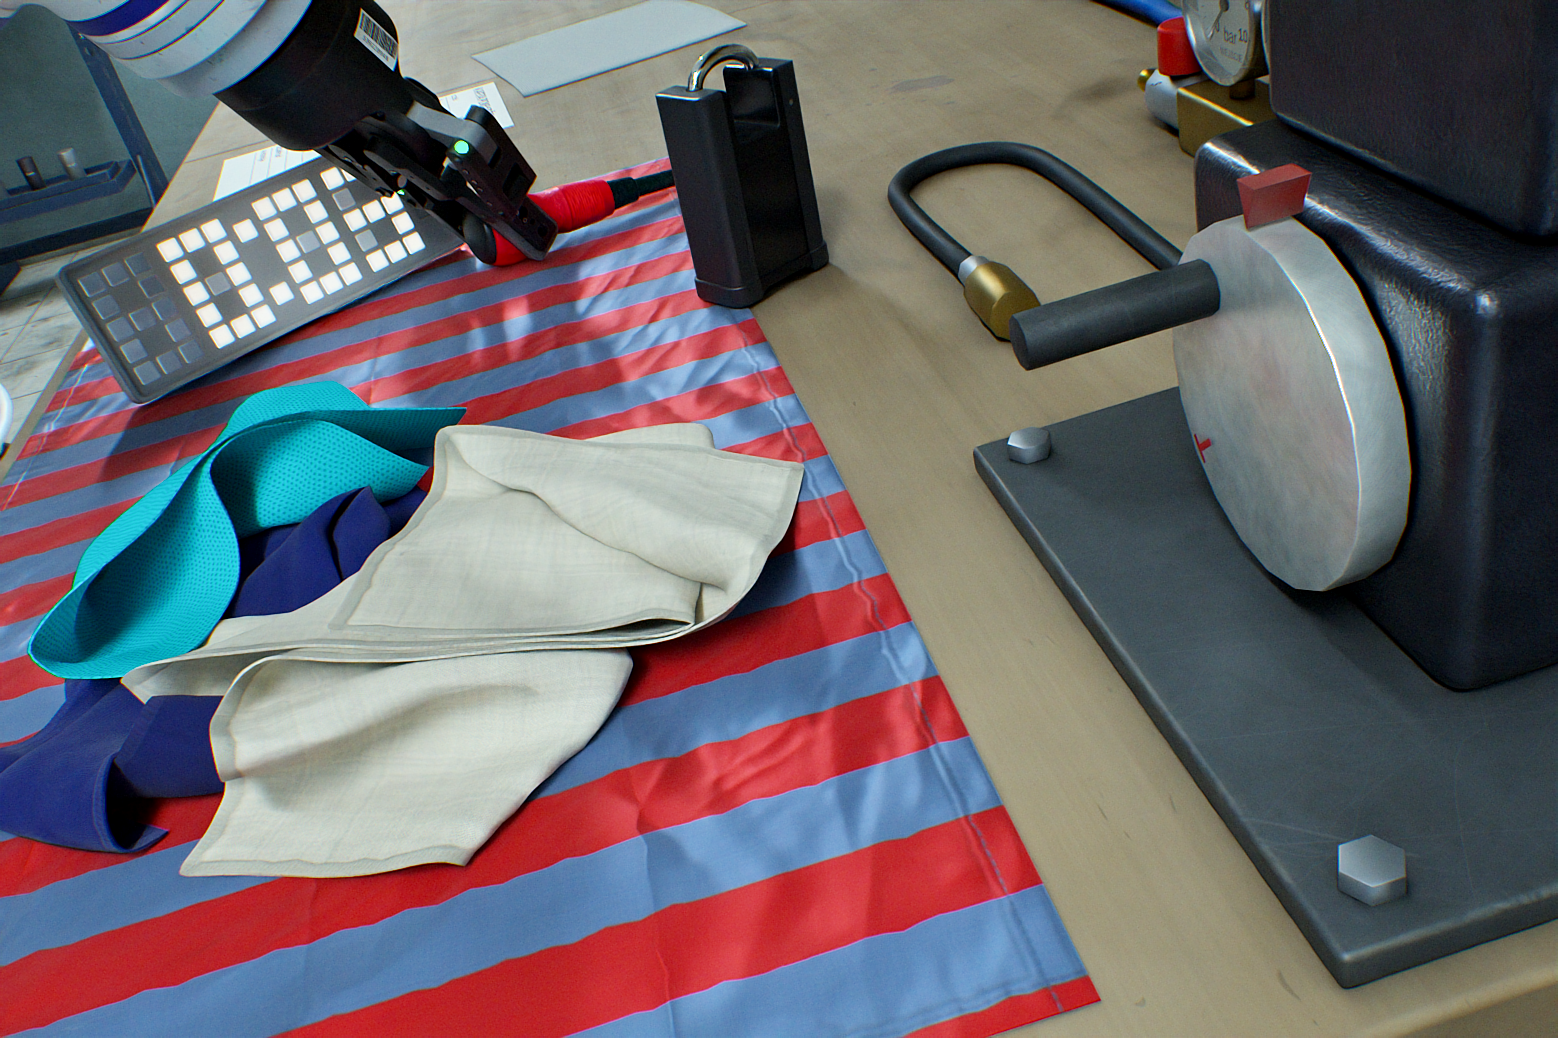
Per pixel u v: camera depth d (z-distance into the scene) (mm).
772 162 583
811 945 301
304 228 689
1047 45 837
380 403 596
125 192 4392
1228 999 269
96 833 367
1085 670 358
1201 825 306
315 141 589
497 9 1336
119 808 395
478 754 376
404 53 1251
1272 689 323
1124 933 287
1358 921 265
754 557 391
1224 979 273
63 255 4440
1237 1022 264
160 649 427
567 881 333
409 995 313
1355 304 286
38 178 3830
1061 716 345
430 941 326
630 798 351
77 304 627
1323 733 308
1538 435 271
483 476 496
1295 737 309
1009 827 317
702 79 561
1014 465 429
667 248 682
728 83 590
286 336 692
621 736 373
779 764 351
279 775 381
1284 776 300
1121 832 310
